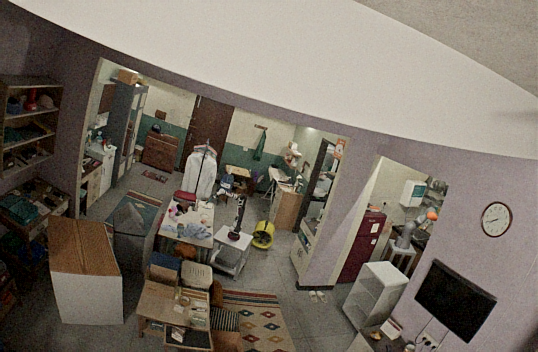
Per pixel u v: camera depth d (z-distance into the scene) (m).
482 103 0.863
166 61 0.574
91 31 0.519
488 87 0.882
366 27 0.734
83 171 2.442
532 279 0.786
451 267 1.441
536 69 0.706
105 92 3.271
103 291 1.072
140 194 3.786
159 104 5.692
